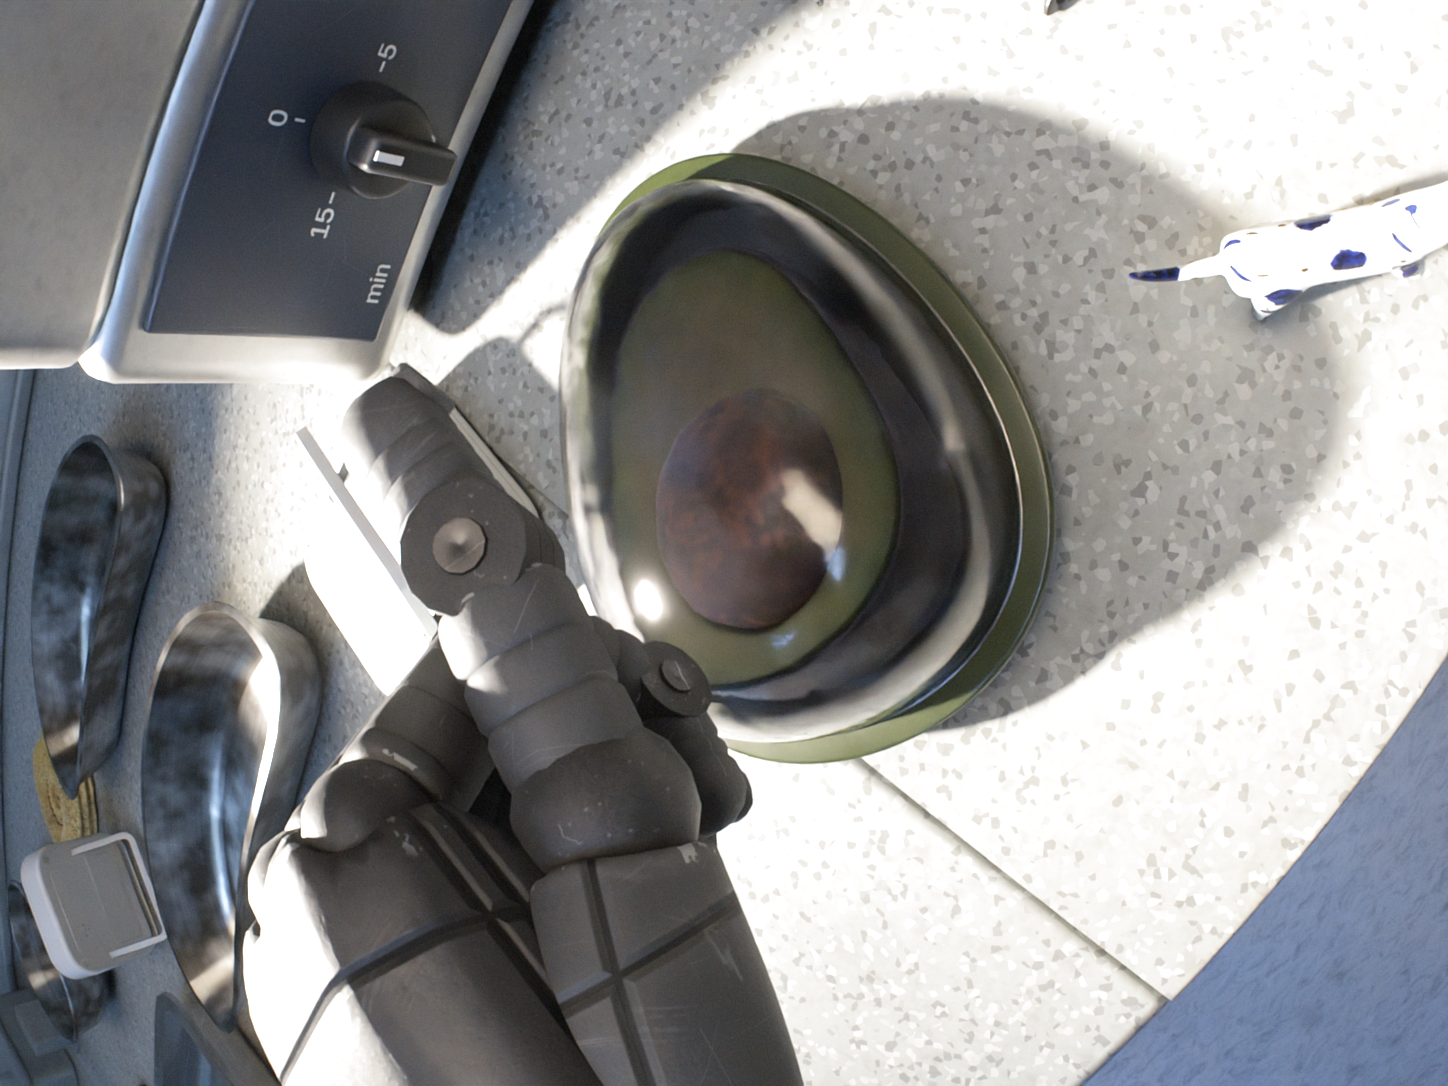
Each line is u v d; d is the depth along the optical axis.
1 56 0.139
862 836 0.231
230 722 0.372
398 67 0.218
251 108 0.194
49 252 0.174
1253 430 0.179
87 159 0.169
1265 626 0.181
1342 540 0.171
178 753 0.370
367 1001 0.081
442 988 0.081
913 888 0.225
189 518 0.382
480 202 0.278
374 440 0.104
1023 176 0.198
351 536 0.284
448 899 0.085
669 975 0.084
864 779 0.230
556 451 0.269
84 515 0.420
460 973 0.082
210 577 0.375
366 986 0.081
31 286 0.174
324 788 0.091
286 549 0.342
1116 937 0.200
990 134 0.200
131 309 0.200
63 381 0.461
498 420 0.279
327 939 0.083
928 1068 0.227
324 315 0.246
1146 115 0.182
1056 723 0.205
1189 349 0.184
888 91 0.211
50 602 0.435
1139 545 0.193
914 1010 0.227
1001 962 0.215
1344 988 0.933
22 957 0.526
